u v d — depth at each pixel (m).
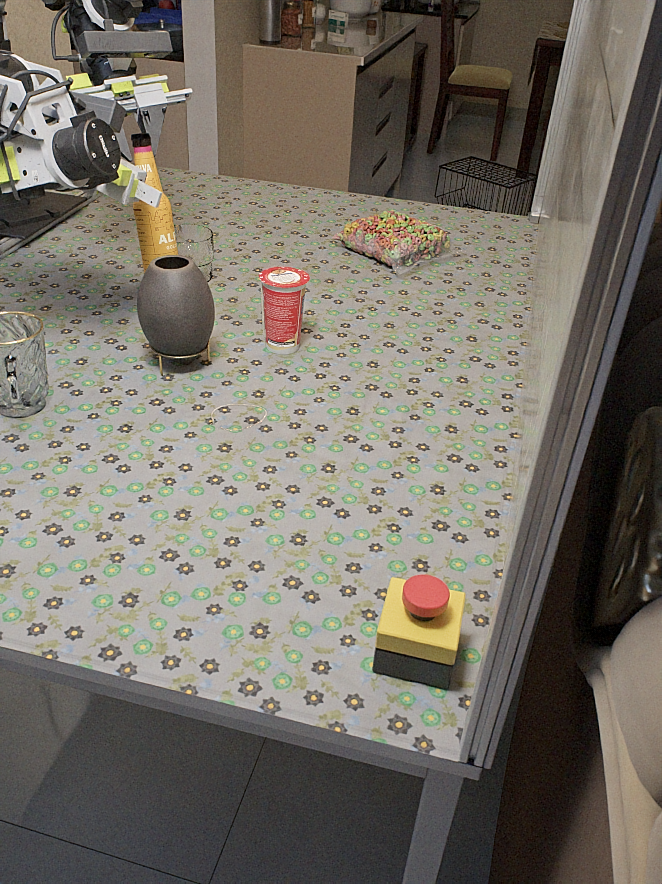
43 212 1.466
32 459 0.921
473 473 0.945
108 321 1.209
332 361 1.146
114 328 1.191
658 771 0.406
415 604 0.662
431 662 0.673
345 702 0.672
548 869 0.704
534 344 1.005
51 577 0.771
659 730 0.412
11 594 0.751
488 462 0.965
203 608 0.749
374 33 3.431
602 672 0.533
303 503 0.883
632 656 0.470
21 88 0.847
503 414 1.055
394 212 1.531
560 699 0.808
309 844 1.429
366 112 3.297
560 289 0.761
